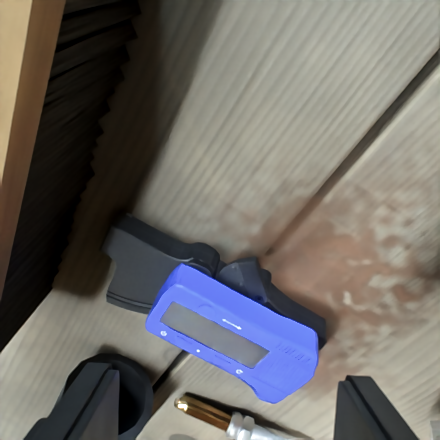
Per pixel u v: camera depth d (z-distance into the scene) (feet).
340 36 0.366
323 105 0.404
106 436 0.279
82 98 0.352
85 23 0.294
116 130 0.464
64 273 0.620
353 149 0.461
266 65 0.393
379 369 0.605
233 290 0.503
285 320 0.509
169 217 0.520
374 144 0.420
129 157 0.481
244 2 0.366
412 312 0.531
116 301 0.573
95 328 0.683
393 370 0.601
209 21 0.380
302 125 0.419
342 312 0.553
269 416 0.731
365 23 0.357
